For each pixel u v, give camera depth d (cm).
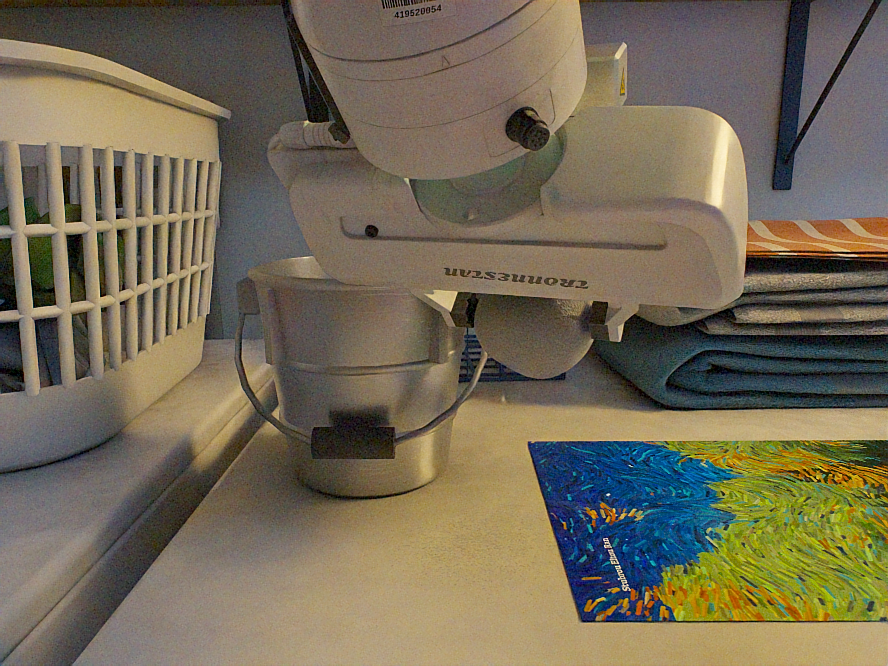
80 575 35.9
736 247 23.7
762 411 56.0
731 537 35.8
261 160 89.4
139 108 48.4
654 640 27.9
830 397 56.8
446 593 31.2
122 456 47.5
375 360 37.6
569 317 32.5
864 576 32.2
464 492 41.5
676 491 41.2
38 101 38.4
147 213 51.2
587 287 28.5
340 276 33.7
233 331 94.6
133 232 48.5
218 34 86.0
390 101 19.5
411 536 36.3
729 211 22.7
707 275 25.6
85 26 85.9
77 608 35.5
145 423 54.2
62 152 72.8
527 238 27.4
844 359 57.7
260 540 36.0
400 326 37.4
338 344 37.2
